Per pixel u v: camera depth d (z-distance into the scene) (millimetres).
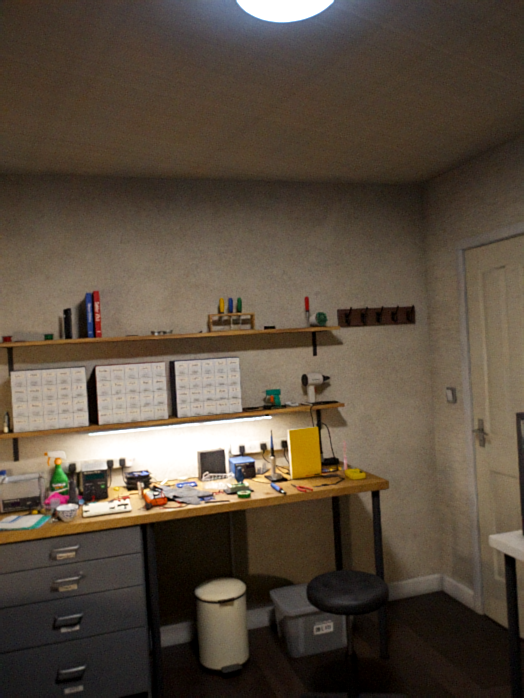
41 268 2953
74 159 2758
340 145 2772
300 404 3284
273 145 2719
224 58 1869
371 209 3494
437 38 1819
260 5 1451
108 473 3037
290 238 3343
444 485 3532
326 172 3206
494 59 1982
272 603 3287
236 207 3252
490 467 3125
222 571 3206
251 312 3270
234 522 3228
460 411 3342
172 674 2828
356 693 2376
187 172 3062
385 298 3514
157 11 1589
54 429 2792
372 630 3143
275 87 2103
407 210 3565
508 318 2932
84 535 2438
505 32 1806
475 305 3168
